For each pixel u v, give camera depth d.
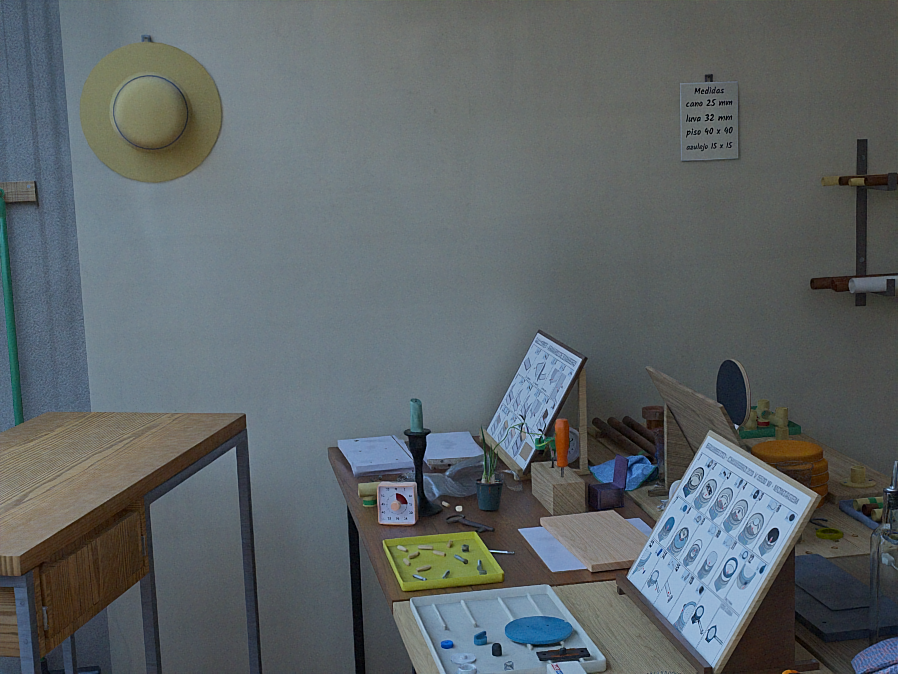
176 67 3.426
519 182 3.640
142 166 3.449
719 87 3.694
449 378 3.683
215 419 3.153
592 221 3.692
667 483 3.069
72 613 2.370
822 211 3.808
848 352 3.885
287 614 3.697
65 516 2.415
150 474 2.692
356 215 3.573
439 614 2.365
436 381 3.678
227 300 3.545
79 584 2.395
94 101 3.404
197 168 3.482
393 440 3.560
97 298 3.484
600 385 3.764
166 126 3.357
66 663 3.386
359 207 3.572
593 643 2.188
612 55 3.635
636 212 3.711
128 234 3.475
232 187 3.505
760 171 3.758
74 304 3.476
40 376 3.487
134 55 3.405
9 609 2.265
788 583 2.072
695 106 3.690
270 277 3.556
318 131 3.524
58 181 3.425
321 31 3.489
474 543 2.773
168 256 3.501
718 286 3.785
